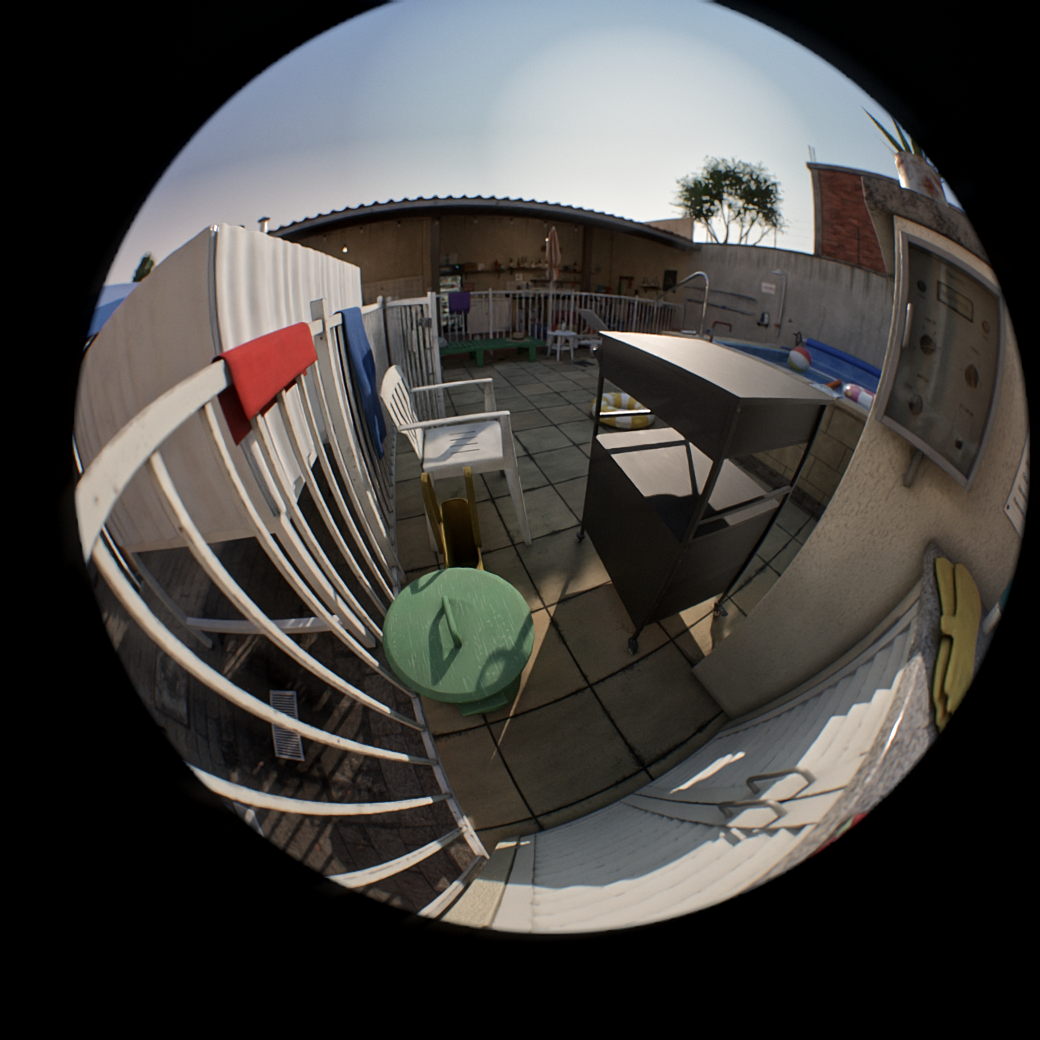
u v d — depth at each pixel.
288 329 0.374
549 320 4.668
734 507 0.623
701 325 2.528
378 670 0.489
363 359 1.008
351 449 0.780
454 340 5.479
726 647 0.671
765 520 0.756
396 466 1.889
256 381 0.262
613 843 0.174
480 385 3.365
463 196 3.131
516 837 0.298
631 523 0.871
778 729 0.284
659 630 0.989
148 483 0.212
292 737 0.388
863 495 0.328
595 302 7.614
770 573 1.170
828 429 1.352
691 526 0.597
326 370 0.642
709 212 4.969
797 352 2.311
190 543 0.114
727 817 0.108
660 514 0.725
